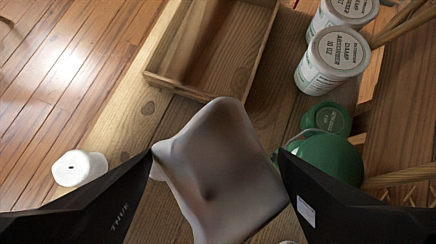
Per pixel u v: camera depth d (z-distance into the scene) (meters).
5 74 1.357
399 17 0.349
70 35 1.443
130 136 0.472
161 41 0.482
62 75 1.353
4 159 1.199
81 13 1.497
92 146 0.466
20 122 1.263
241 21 0.556
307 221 0.094
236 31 0.547
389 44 0.463
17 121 1.265
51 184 1.158
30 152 1.210
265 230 0.417
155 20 1.478
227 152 0.106
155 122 0.482
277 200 0.105
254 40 0.539
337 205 0.074
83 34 1.445
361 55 0.393
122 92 0.504
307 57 0.418
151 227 0.419
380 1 1.497
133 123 0.481
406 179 0.232
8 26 1.466
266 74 0.517
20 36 1.441
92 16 1.489
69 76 1.351
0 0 1.533
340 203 0.072
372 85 1.328
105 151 0.463
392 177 0.247
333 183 0.084
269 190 0.107
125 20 1.478
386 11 1.496
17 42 1.427
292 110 0.491
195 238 0.115
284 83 0.510
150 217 0.424
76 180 0.375
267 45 0.541
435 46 0.332
